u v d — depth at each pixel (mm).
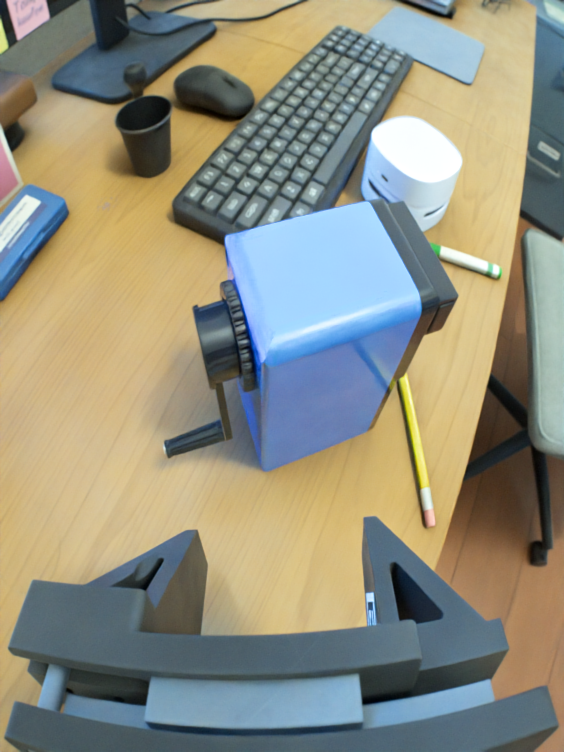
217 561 262
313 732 62
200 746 57
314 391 216
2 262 341
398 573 110
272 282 191
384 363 222
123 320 338
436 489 287
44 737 56
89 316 339
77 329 333
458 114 502
